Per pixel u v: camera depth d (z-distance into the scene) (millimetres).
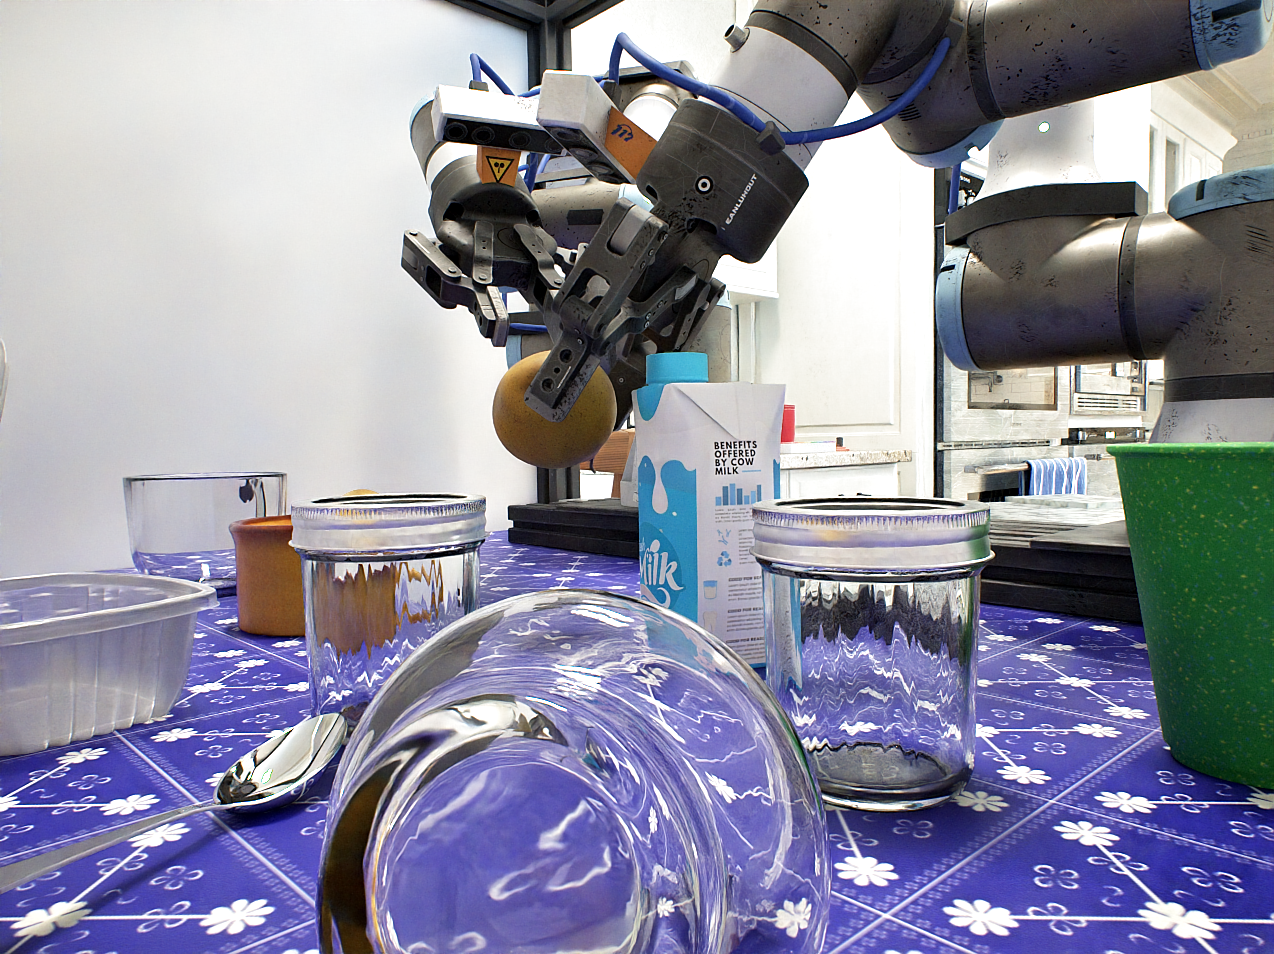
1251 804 265
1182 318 519
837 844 242
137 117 813
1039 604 549
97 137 792
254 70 882
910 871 226
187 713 370
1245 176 492
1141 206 564
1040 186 561
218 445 865
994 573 576
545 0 1071
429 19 1010
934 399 2333
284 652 474
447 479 1038
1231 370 499
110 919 211
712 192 412
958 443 2407
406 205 995
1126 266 531
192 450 849
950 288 599
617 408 505
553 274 589
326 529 313
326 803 275
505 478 1093
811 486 1995
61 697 327
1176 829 249
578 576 717
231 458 873
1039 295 562
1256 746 274
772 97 410
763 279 2462
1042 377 2763
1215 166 4860
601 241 393
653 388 420
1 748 321
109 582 425
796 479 1964
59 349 776
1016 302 571
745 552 411
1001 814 259
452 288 561
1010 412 2533
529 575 727
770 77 409
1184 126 4500
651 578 425
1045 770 293
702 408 404
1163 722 302
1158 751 309
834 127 414
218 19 859
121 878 231
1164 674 295
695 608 408
